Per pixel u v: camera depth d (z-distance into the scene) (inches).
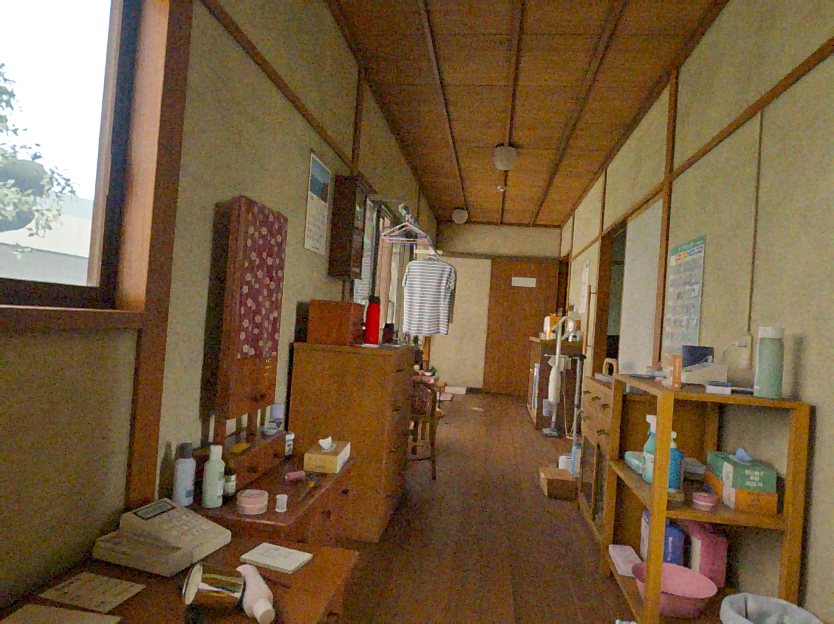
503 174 222.81
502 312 328.65
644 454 78.66
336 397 99.09
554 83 140.66
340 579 49.78
